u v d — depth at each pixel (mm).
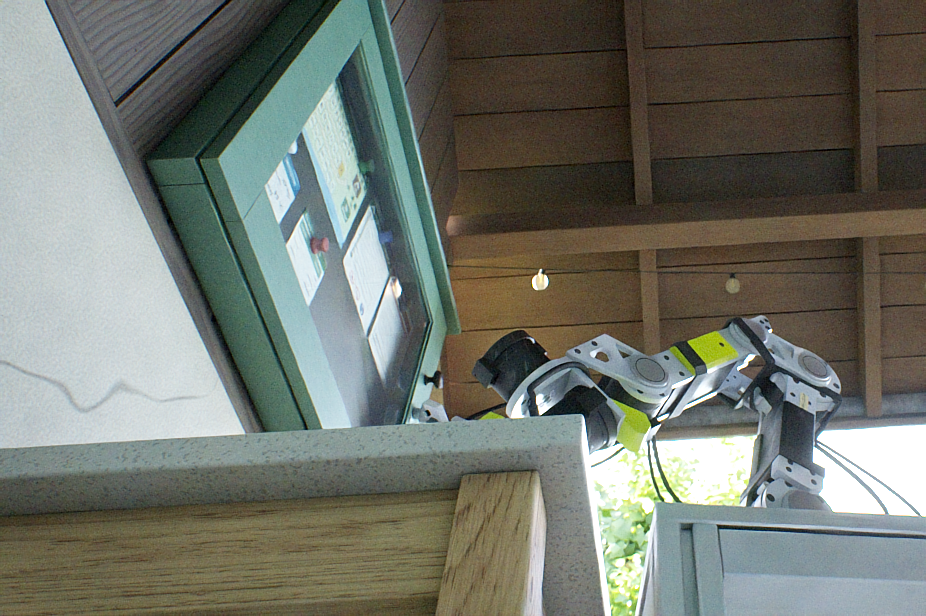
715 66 2386
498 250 2218
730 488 5341
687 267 2467
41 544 548
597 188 2430
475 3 2351
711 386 976
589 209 2260
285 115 1067
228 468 551
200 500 568
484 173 2419
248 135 966
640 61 2297
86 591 519
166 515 562
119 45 863
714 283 2475
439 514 554
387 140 1475
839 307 2491
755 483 879
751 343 983
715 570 537
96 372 800
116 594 516
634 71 2301
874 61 2308
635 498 7006
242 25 1131
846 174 2436
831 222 2209
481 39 2365
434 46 2153
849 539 572
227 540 544
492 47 2369
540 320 2482
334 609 511
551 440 554
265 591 513
